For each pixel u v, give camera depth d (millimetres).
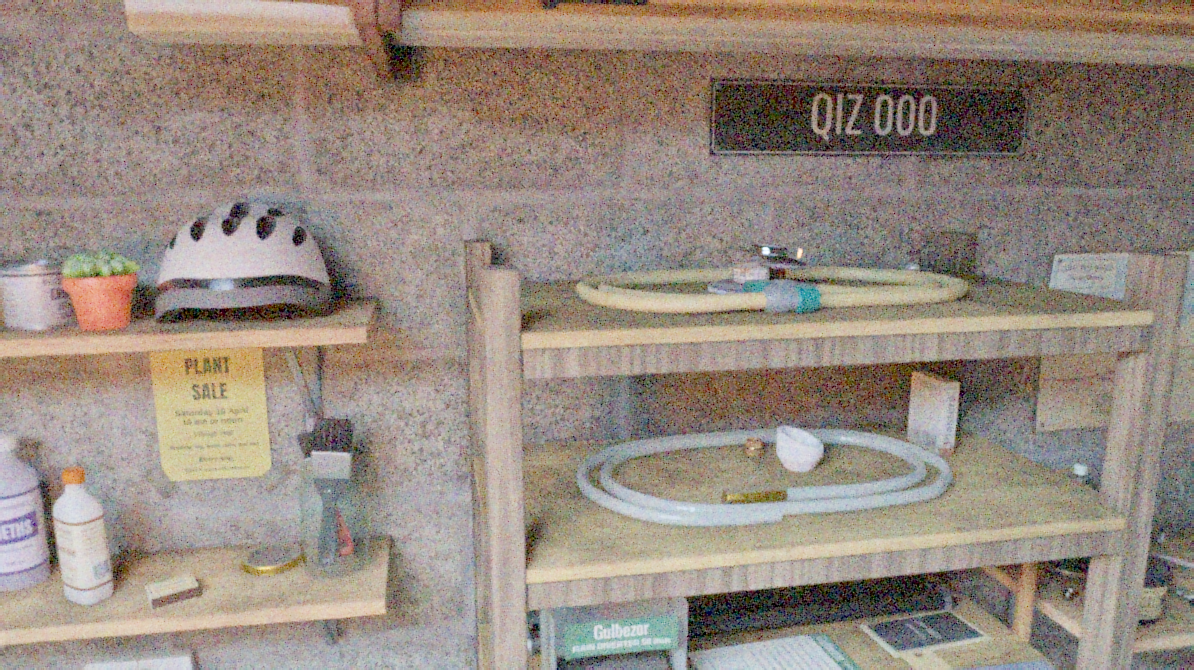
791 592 1232
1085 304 921
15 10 1010
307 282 934
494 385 767
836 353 823
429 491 1219
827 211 1243
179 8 888
